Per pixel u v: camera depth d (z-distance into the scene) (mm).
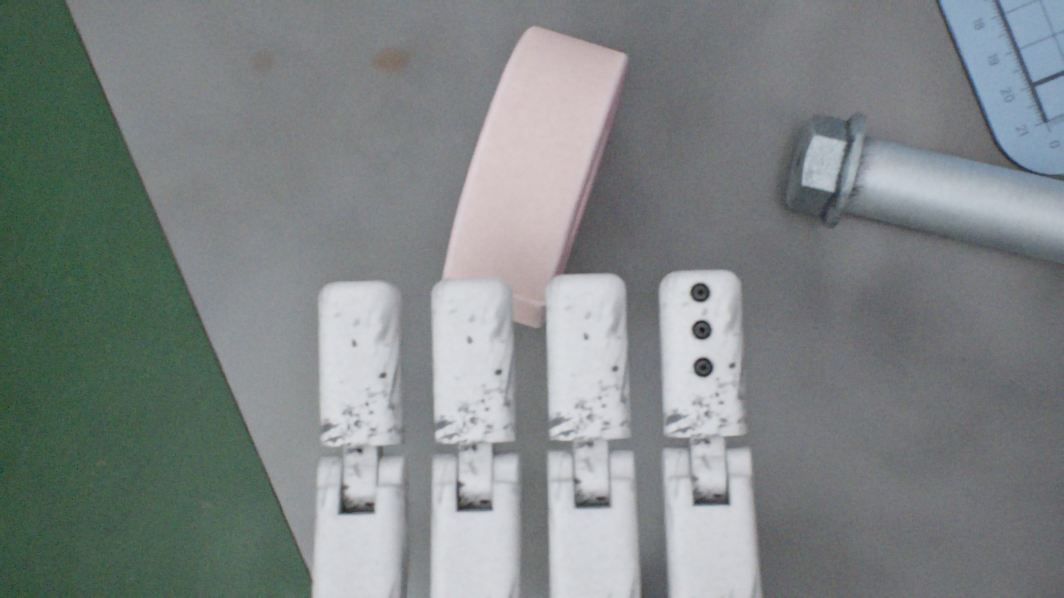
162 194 372
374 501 237
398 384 240
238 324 373
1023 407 361
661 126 362
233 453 1236
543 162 296
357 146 368
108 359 1238
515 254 302
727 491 236
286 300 371
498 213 298
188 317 1231
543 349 368
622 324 238
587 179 301
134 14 369
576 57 309
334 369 237
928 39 357
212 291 373
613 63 310
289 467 374
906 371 362
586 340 236
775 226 362
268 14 367
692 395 235
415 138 367
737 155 362
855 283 362
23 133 1231
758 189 362
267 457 374
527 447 370
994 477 362
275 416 373
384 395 237
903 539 365
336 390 237
